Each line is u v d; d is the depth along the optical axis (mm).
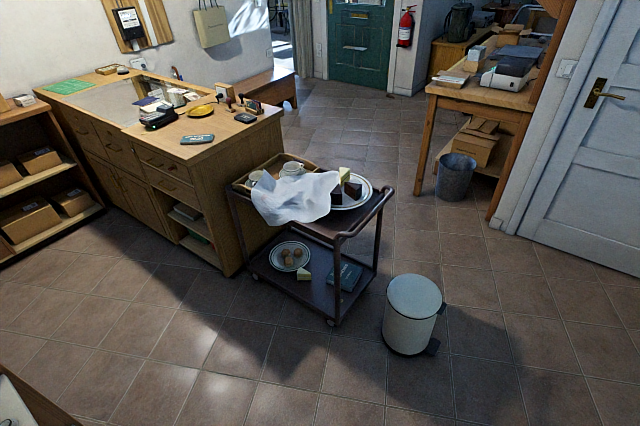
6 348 1814
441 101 2201
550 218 2149
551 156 1940
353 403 1541
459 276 2081
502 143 3015
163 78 2365
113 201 2614
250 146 1793
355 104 4226
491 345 1731
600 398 1520
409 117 3876
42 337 1858
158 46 2883
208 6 3120
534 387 1566
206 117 1819
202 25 3023
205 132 1678
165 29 2863
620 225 1935
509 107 1957
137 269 2220
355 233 1315
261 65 3889
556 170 1964
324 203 1470
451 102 2166
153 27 2780
